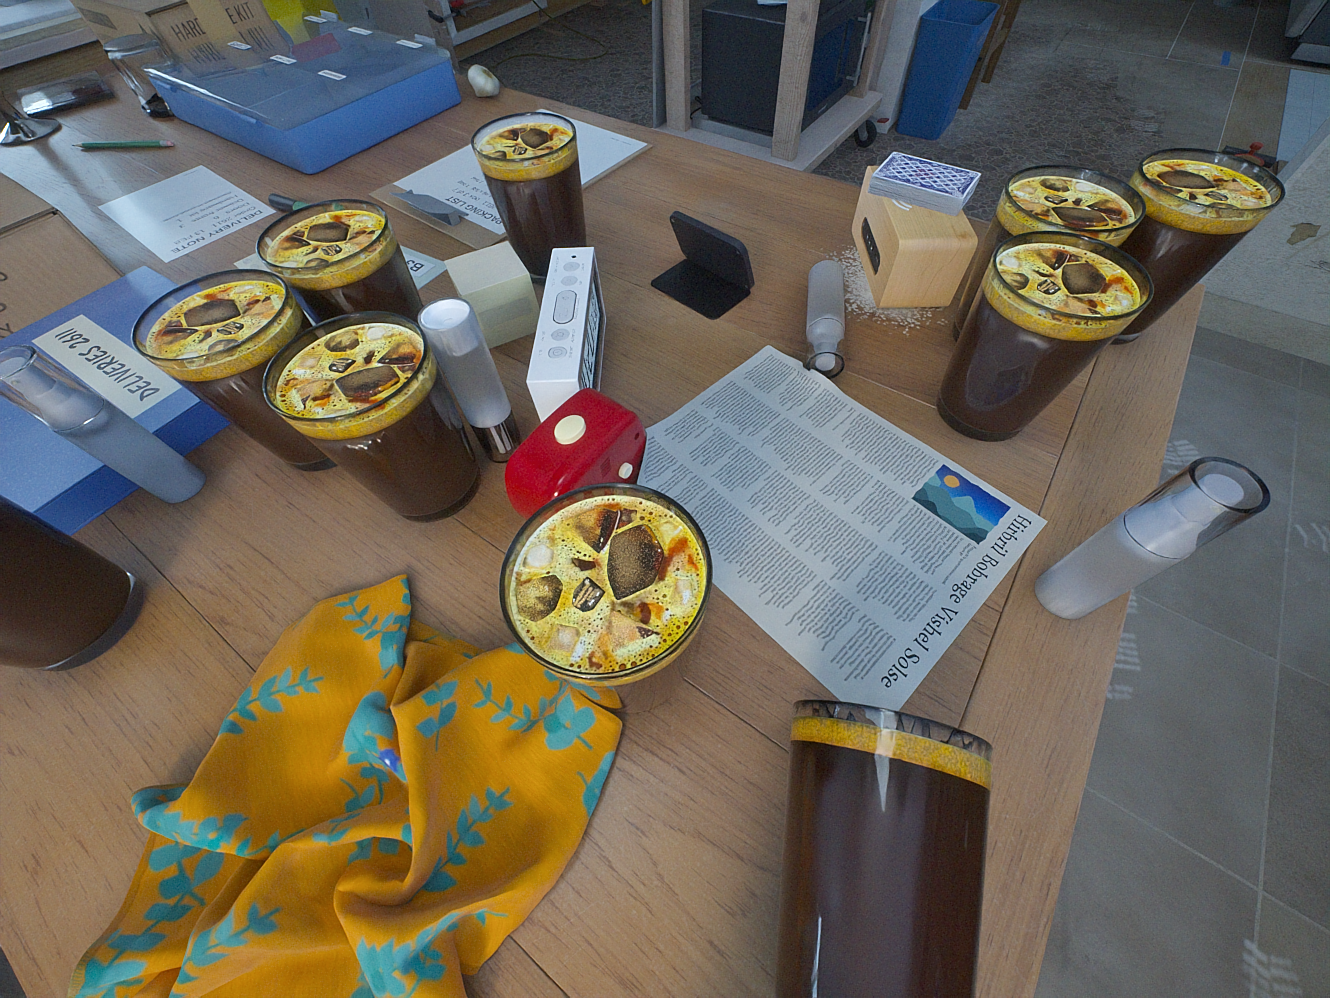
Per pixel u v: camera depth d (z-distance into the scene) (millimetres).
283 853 258
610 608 234
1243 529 1225
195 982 237
